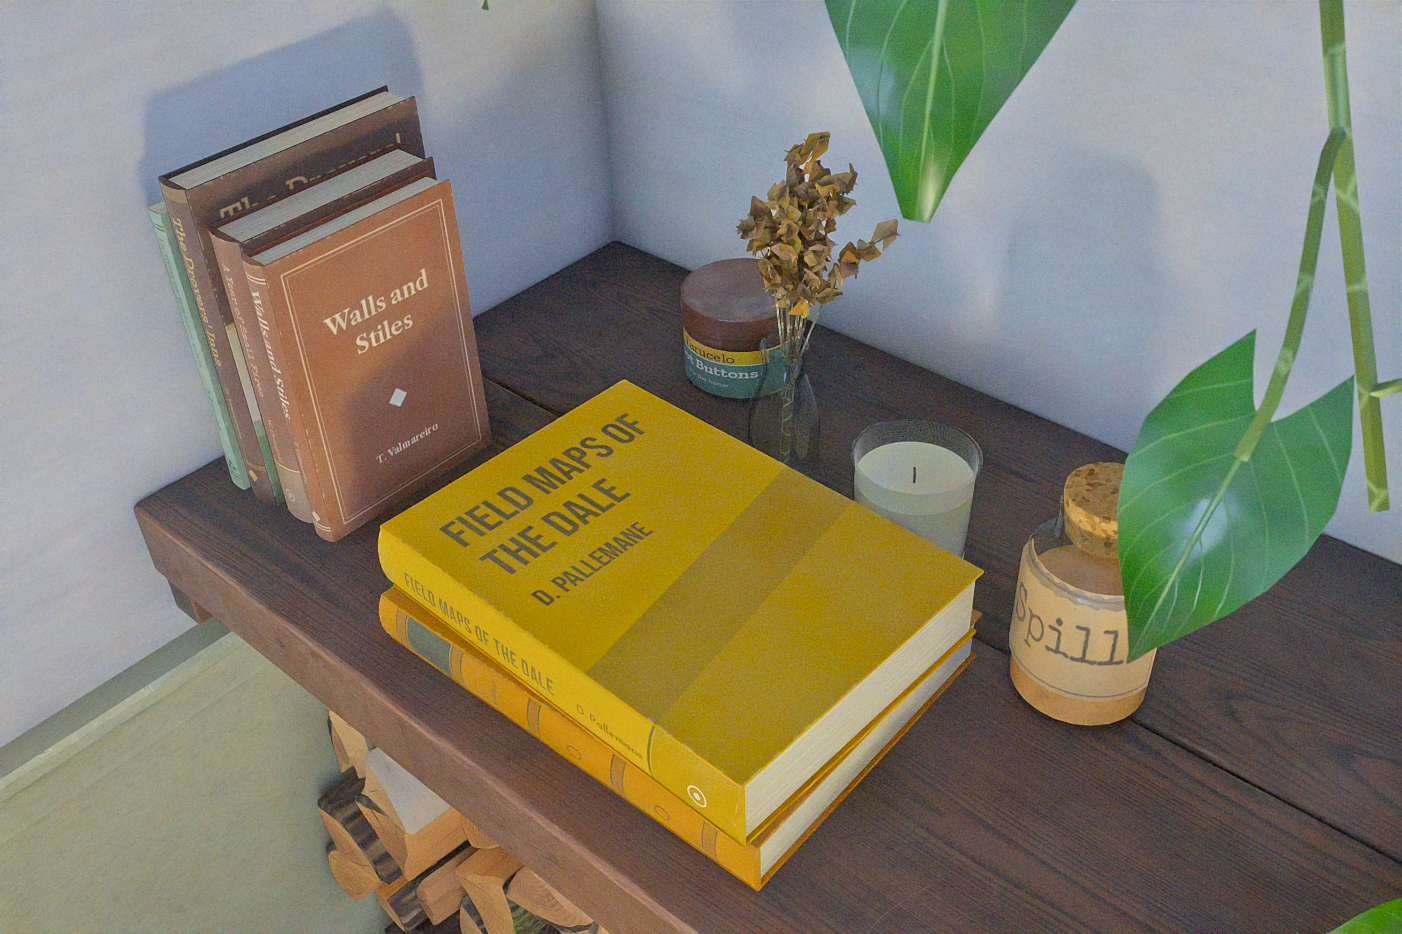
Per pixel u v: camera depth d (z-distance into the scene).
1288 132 0.740
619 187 1.140
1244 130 0.756
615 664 0.666
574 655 0.672
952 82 0.230
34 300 0.803
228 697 1.028
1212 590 0.220
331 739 1.120
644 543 0.736
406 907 1.145
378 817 1.061
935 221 0.933
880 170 0.944
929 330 0.985
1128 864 0.660
